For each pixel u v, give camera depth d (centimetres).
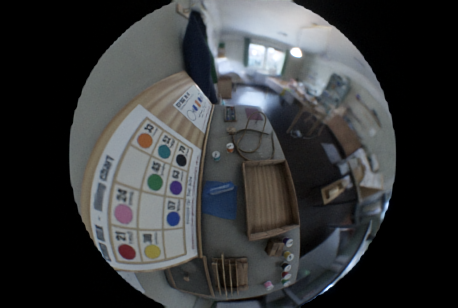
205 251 17.6
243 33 124.3
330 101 153.1
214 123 48.8
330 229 52.2
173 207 17.5
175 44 16.6
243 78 319.5
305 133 162.2
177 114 26.7
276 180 31.5
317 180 102.7
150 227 9.7
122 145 9.1
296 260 12.4
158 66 16.4
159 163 17.8
